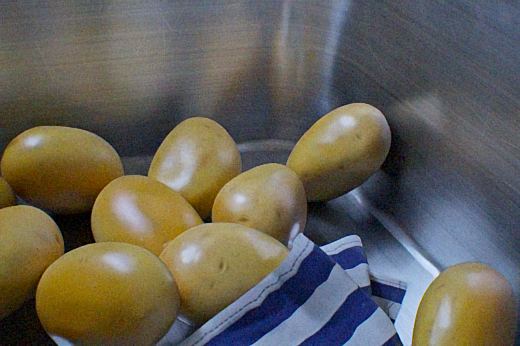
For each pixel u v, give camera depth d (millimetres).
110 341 325
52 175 412
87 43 464
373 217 488
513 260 386
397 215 477
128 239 384
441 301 346
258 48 519
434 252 446
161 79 498
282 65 531
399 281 430
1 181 411
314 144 458
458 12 410
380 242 464
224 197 397
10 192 414
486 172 401
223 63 513
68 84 471
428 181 447
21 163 408
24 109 465
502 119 387
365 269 379
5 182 415
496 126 391
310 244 350
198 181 437
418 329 348
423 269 444
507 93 382
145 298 319
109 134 499
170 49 491
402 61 460
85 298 323
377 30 481
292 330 350
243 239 359
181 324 382
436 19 428
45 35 450
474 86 404
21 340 358
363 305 345
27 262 349
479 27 396
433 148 440
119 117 497
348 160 451
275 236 393
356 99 509
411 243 463
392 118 474
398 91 466
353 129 449
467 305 341
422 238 455
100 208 400
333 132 453
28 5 437
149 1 470
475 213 411
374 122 451
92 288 322
